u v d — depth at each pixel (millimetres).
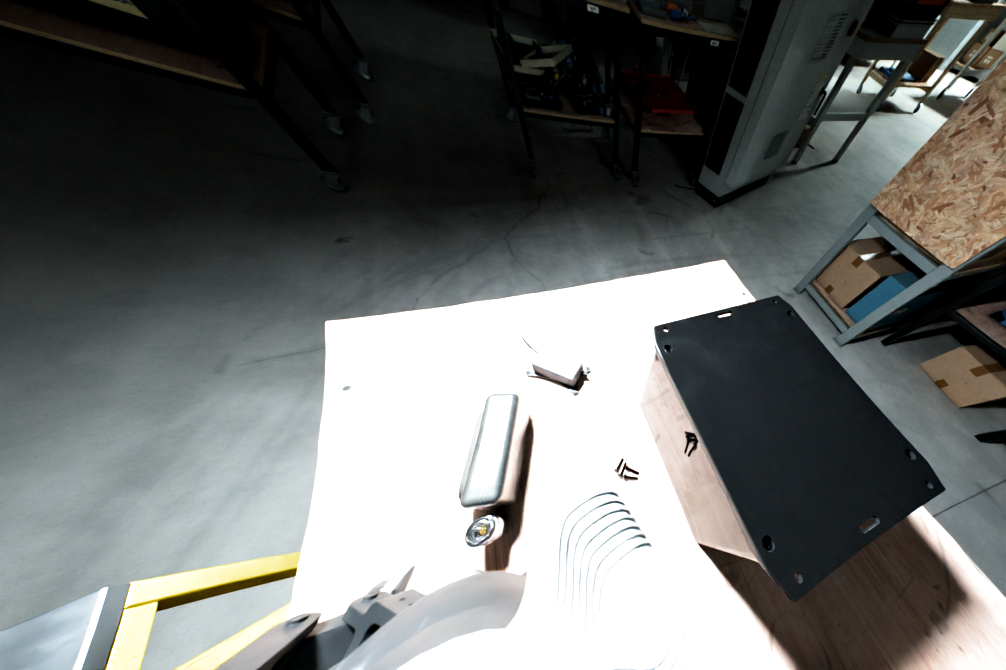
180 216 1365
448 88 2362
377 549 315
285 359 1147
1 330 1087
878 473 281
